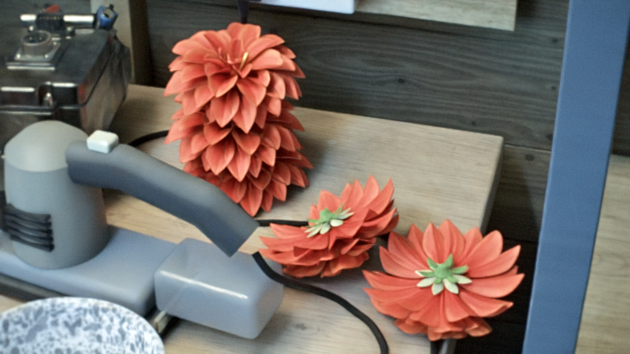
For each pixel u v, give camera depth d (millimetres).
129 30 1180
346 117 1154
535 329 739
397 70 1173
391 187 937
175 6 1202
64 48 985
